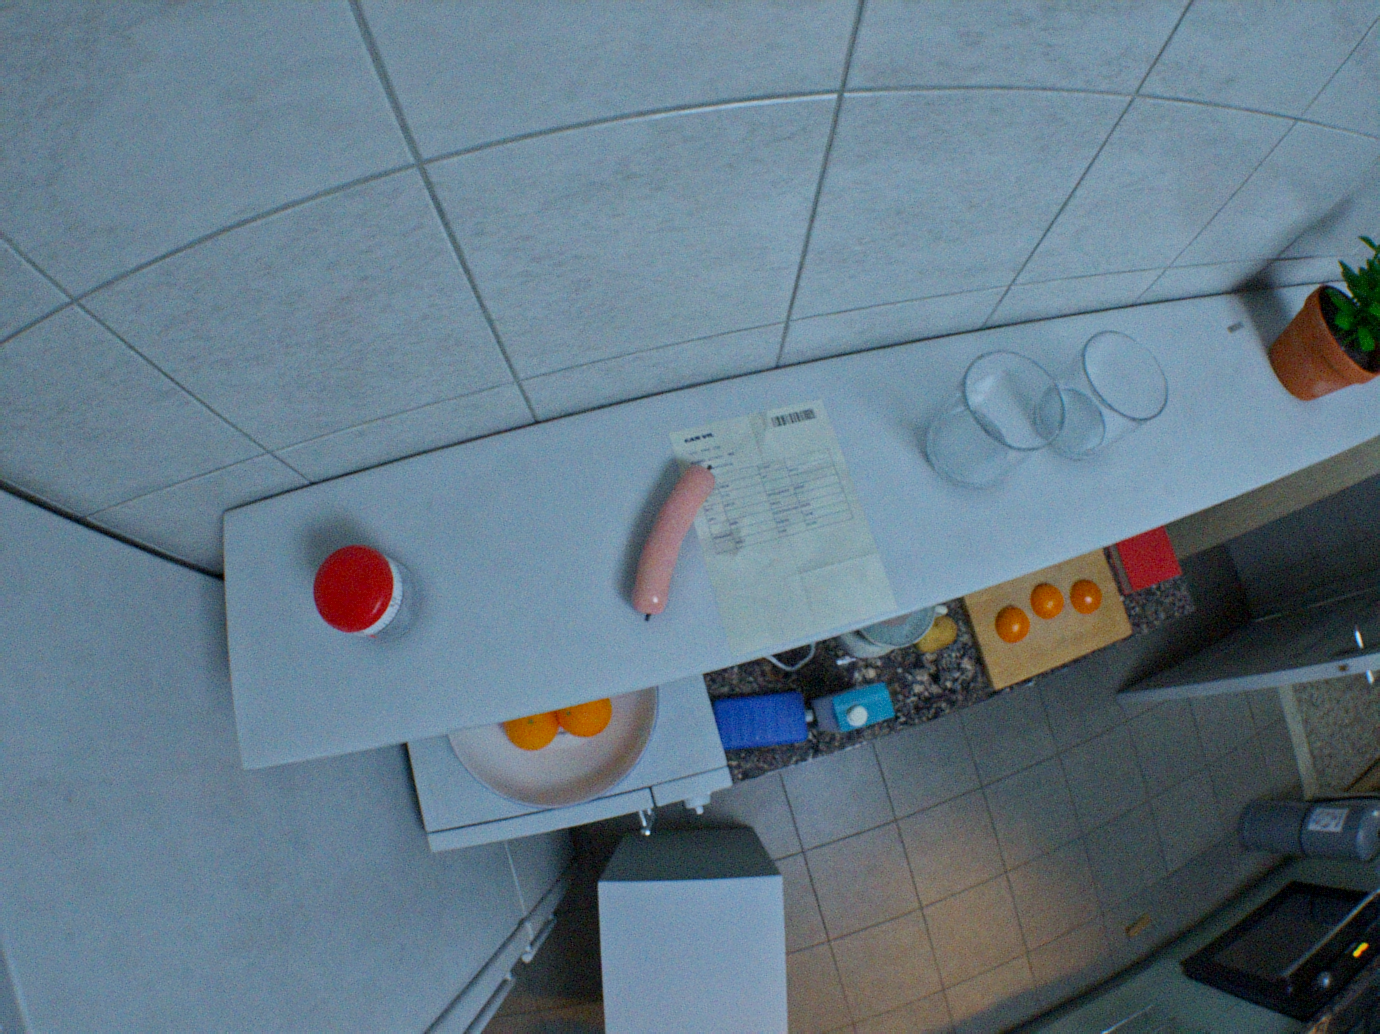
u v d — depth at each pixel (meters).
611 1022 1.126
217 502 0.452
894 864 1.819
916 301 0.475
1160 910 1.736
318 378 0.360
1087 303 0.542
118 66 0.142
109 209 0.193
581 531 0.462
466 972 0.812
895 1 0.222
